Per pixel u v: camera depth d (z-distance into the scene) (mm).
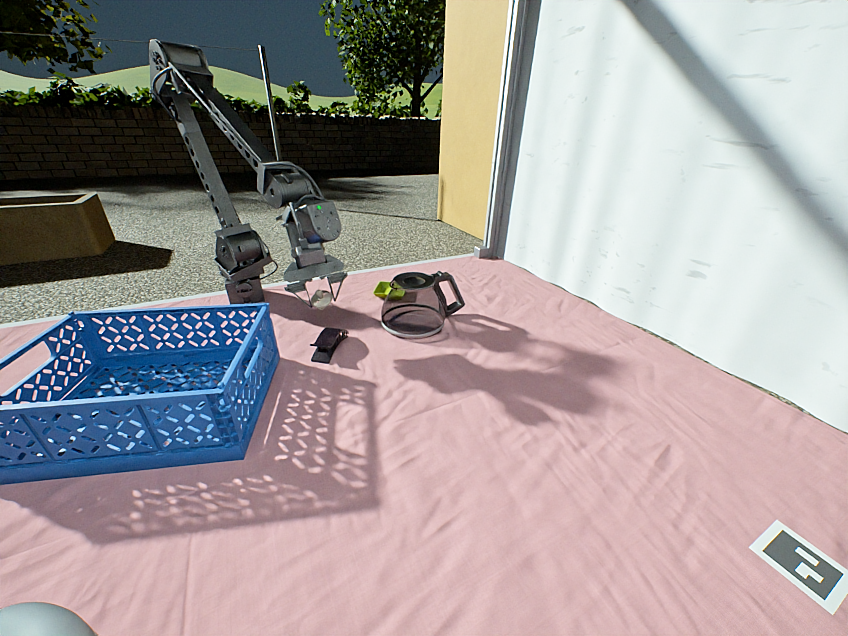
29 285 2827
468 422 580
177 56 704
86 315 621
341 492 466
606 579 383
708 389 669
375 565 390
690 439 560
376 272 1148
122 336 652
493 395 640
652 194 781
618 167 846
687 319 778
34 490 458
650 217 795
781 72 575
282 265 3347
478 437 553
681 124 707
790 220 593
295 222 633
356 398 624
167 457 483
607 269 925
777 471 511
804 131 561
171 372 662
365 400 620
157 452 478
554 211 1035
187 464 495
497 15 3306
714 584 382
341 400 619
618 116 818
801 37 547
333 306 931
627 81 785
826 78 530
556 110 970
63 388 586
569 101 925
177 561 389
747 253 656
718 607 363
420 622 346
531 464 511
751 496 475
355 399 622
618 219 872
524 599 365
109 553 394
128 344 661
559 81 945
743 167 642
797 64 556
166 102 792
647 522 440
